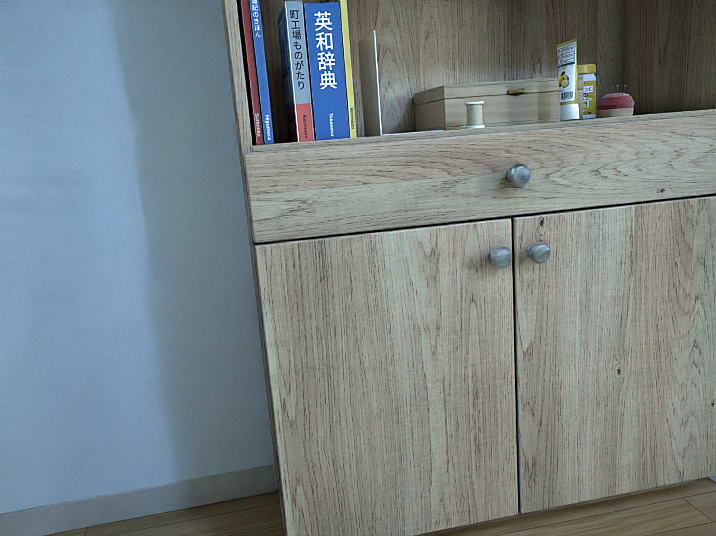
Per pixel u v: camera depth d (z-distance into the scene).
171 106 1.093
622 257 0.999
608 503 1.154
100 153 1.084
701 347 1.065
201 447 1.229
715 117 0.983
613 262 0.997
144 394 1.184
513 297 0.981
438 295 0.945
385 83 1.153
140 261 1.134
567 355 1.014
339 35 0.884
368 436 0.967
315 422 0.944
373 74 0.984
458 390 0.984
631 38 1.211
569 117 0.980
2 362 1.119
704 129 0.984
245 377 1.219
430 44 1.156
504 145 0.919
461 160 0.910
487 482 1.030
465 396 0.989
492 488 1.034
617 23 1.225
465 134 0.924
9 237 1.081
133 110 1.081
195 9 1.070
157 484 1.225
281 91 1.117
